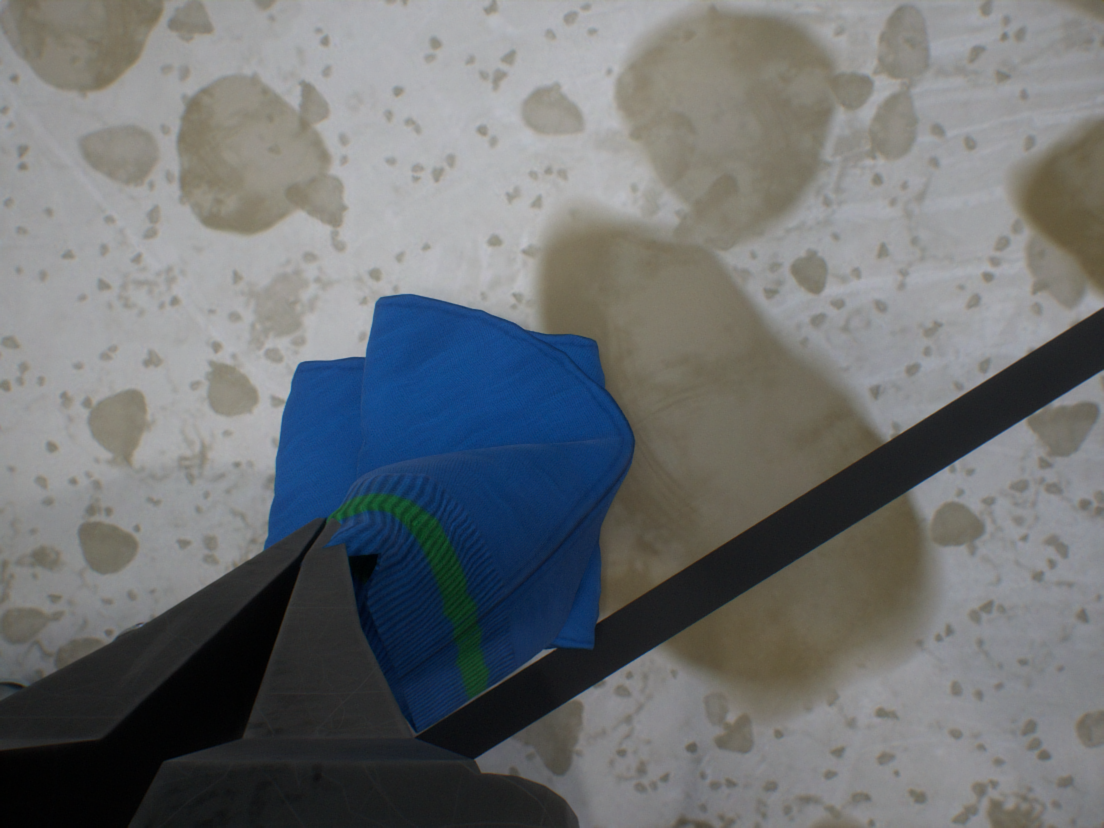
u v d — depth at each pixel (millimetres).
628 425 191
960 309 206
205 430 215
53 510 218
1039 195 204
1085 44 202
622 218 208
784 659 213
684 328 209
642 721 215
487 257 210
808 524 211
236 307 213
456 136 208
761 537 211
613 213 208
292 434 203
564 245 209
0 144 212
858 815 215
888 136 205
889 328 207
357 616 91
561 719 216
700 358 209
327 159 210
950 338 207
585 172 208
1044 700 211
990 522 209
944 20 202
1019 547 209
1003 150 204
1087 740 212
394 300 198
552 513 163
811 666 213
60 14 210
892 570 211
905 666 212
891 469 209
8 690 221
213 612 92
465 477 143
